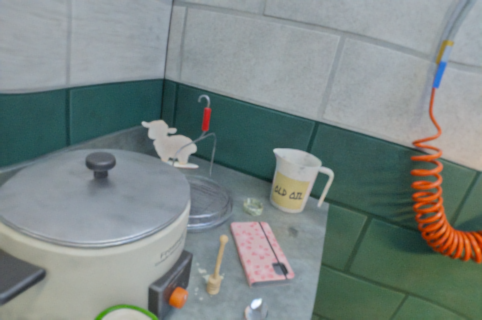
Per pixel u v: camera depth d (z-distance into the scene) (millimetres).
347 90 697
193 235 549
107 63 633
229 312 405
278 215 679
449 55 548
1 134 448
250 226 586
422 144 665
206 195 693
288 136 785
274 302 439
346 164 755
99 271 267
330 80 705
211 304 412
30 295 274
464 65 587
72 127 594
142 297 318
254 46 742
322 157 771
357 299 873
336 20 656
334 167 768
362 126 711
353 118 713
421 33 598
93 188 316
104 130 695
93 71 601
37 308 279
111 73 656
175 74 847
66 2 480
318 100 728
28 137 491
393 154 706
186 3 768
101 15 563
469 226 685
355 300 877
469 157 639
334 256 852
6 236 253
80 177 329
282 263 505
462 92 604
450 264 734
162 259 322
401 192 727
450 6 566
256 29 726
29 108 476
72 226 261
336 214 809
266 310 412
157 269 321
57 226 255
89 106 624
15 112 456
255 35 732
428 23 586
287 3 680
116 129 736
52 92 515
